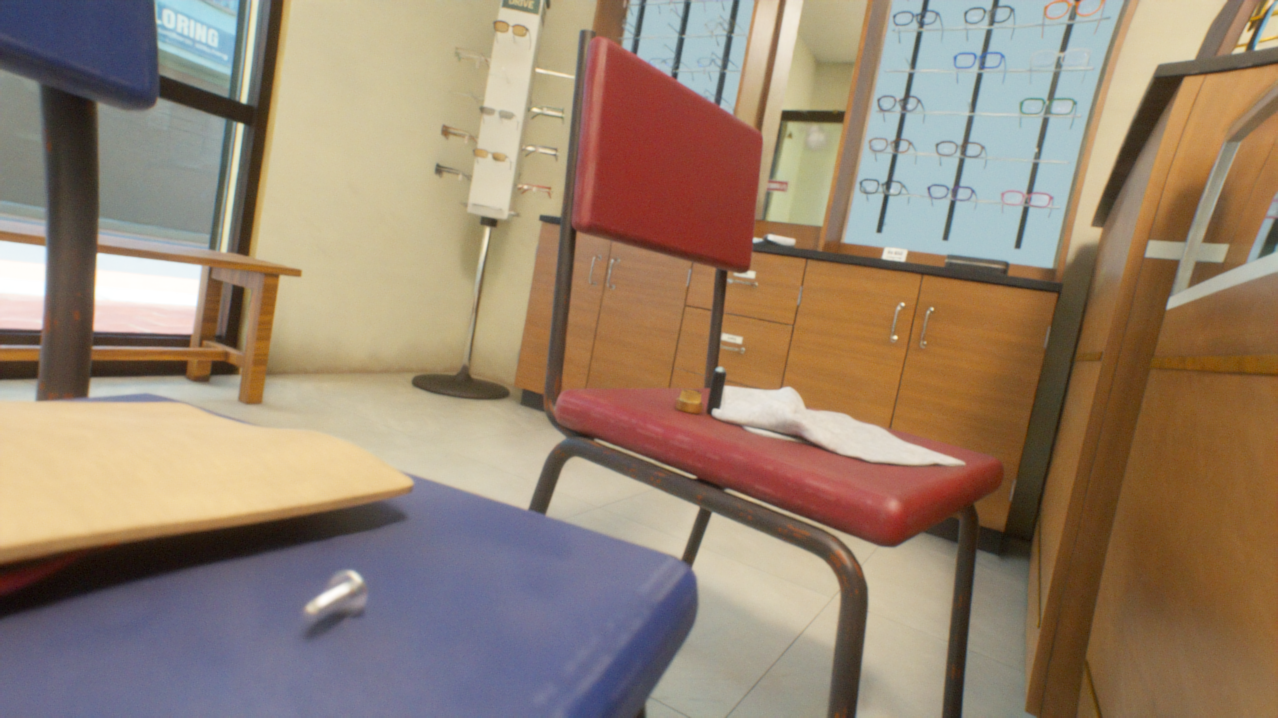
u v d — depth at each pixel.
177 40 10.473
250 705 0.177
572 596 0.267
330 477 0.287
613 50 0.767
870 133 2.396
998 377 1.910
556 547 0.312
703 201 0.931
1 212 9.323
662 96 0.842
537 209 3.194
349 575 0.224
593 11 3.066
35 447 0.249
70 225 0.432
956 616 0.844
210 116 11.689
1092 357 1.160
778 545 1.701
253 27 2.473
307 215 2.563
